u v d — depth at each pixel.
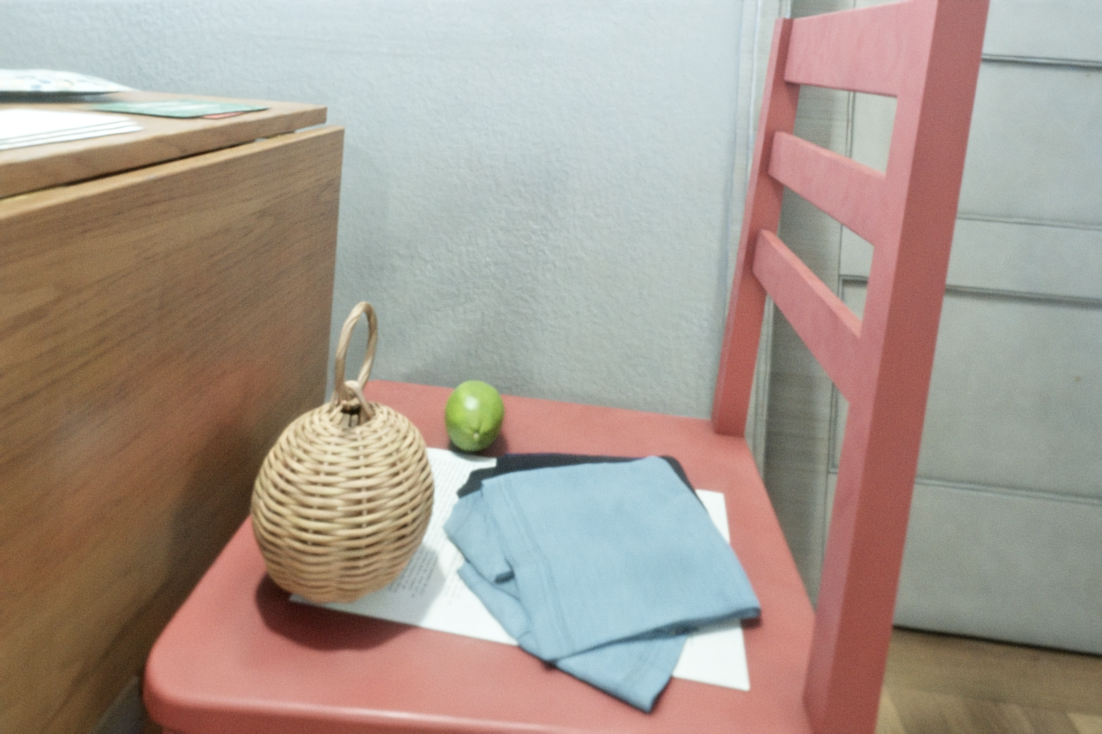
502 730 0.428
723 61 1.093
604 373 1.098
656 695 0.455
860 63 0.566
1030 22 1.155
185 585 0.608
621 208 1.102
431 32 1.138
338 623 0.495
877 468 0.426
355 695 0.441
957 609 1.143
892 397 0.426
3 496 0.414
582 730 0.429
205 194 0.600
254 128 0.724
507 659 0.475
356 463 0.493
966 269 1.155
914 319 0.426
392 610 0.508
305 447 0.502
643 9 1.106
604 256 1.103
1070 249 1.140
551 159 1.114
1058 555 1.131
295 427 0.531
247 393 0.694
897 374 0.426
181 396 0.585
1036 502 1.136
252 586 0.522
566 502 0.599
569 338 1.105
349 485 0.485
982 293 1.160
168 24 1.181
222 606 0.502
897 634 1.146
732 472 0.709
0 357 0.406
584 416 0.799
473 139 1.127
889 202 0.450
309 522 0.474
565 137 1.113
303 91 1.156
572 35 1.116
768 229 0.781
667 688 0.461
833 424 1.170
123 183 0.501
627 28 1.108
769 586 0.557
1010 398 1.152
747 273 0.781
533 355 1.109
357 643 0.479
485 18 1.130
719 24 1.095
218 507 0.654
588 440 0.750
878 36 0.539
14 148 0.468
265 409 0.734
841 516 0.445
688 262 1.090
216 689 0.439
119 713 0.928
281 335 0.760
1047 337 1.149
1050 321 1.150
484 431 0.692
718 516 0.637
